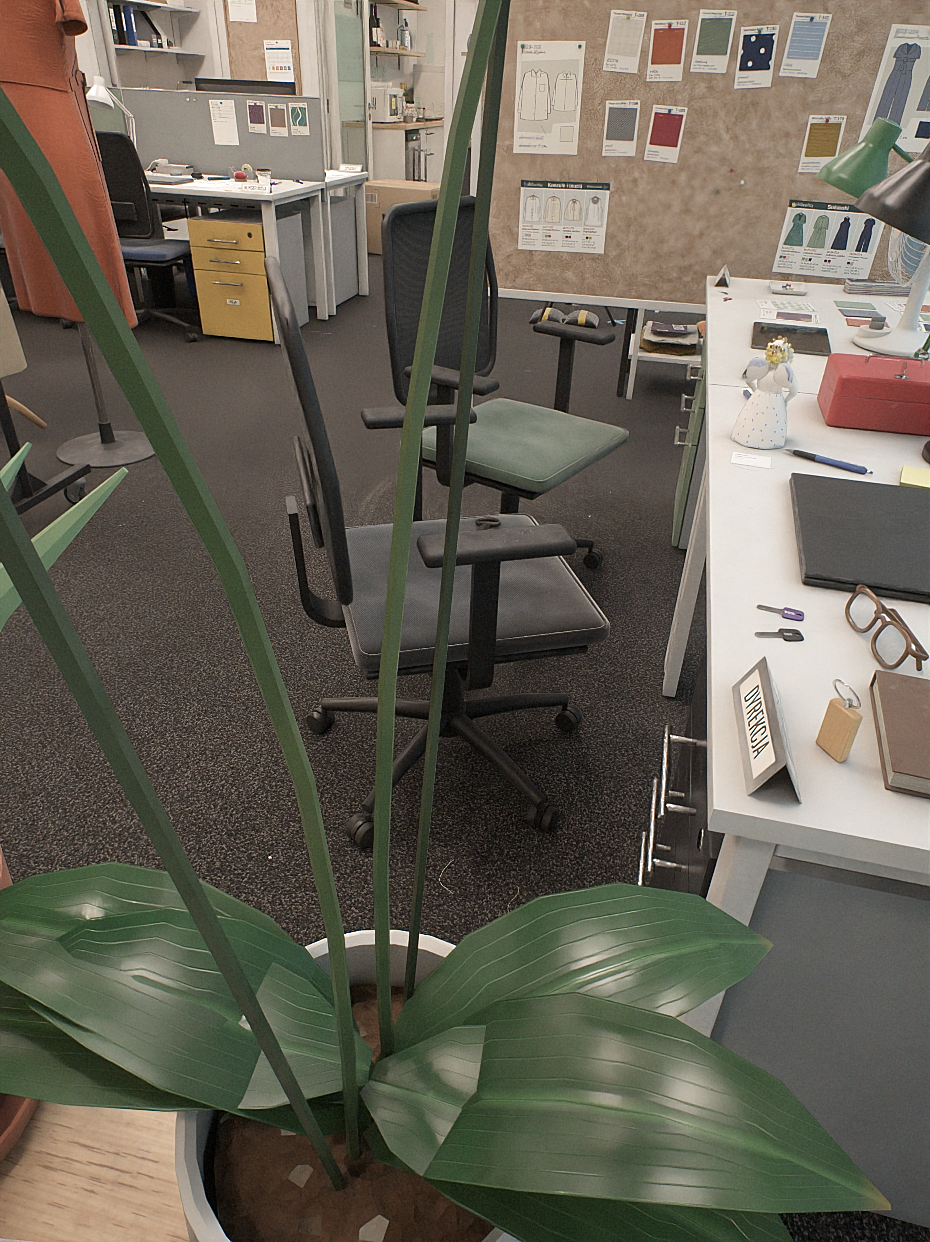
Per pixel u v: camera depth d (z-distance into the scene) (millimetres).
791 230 2640
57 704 1897
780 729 686
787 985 875
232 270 4328
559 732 1868
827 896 794
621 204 2715
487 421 2251
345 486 2970
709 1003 819
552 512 2841
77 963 250
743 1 2372
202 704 1913
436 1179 209
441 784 1717
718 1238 208
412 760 1622
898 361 1479
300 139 4540
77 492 2726
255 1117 227
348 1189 247
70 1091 224
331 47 6056
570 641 1398
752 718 733
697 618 2293
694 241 2722
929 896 771
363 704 1764
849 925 807
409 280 2034
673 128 2569
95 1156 347
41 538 237
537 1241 197
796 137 2510
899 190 1120
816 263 2672
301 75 6076
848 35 2358
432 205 2009
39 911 270
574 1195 189
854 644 870
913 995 838
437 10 8657
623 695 1990
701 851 870
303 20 5890
